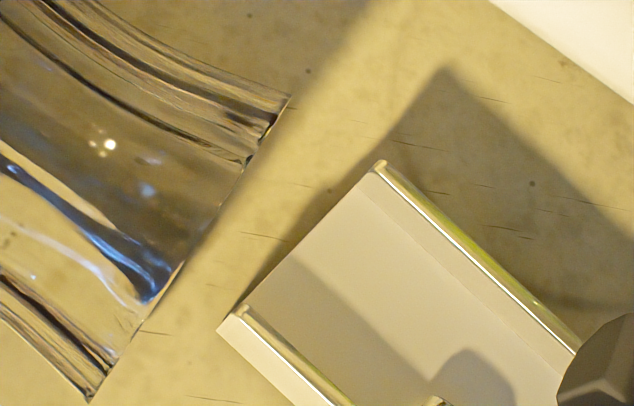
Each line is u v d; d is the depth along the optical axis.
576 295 0.235
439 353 0.206
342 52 0.238
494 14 0.251
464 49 0.246
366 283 0.207
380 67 0.239
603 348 0.079
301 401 0.202
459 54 0.245
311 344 0.201
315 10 0.240
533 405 0.208
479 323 0.210
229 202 0.222
